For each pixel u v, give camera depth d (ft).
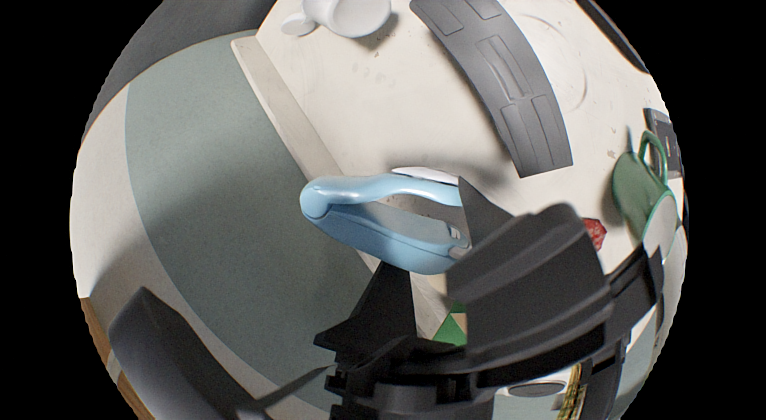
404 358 0.201
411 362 0.224
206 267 0.529
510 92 0.294
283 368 0.625
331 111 0.796
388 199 0.928
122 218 0.250
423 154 0.715
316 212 0.366
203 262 0.524
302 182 0.874
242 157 0.688
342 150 0.897
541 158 0.331
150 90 0.268
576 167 0.411
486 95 0.327
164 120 0.395
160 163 0.409
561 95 0.324
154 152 0.378
